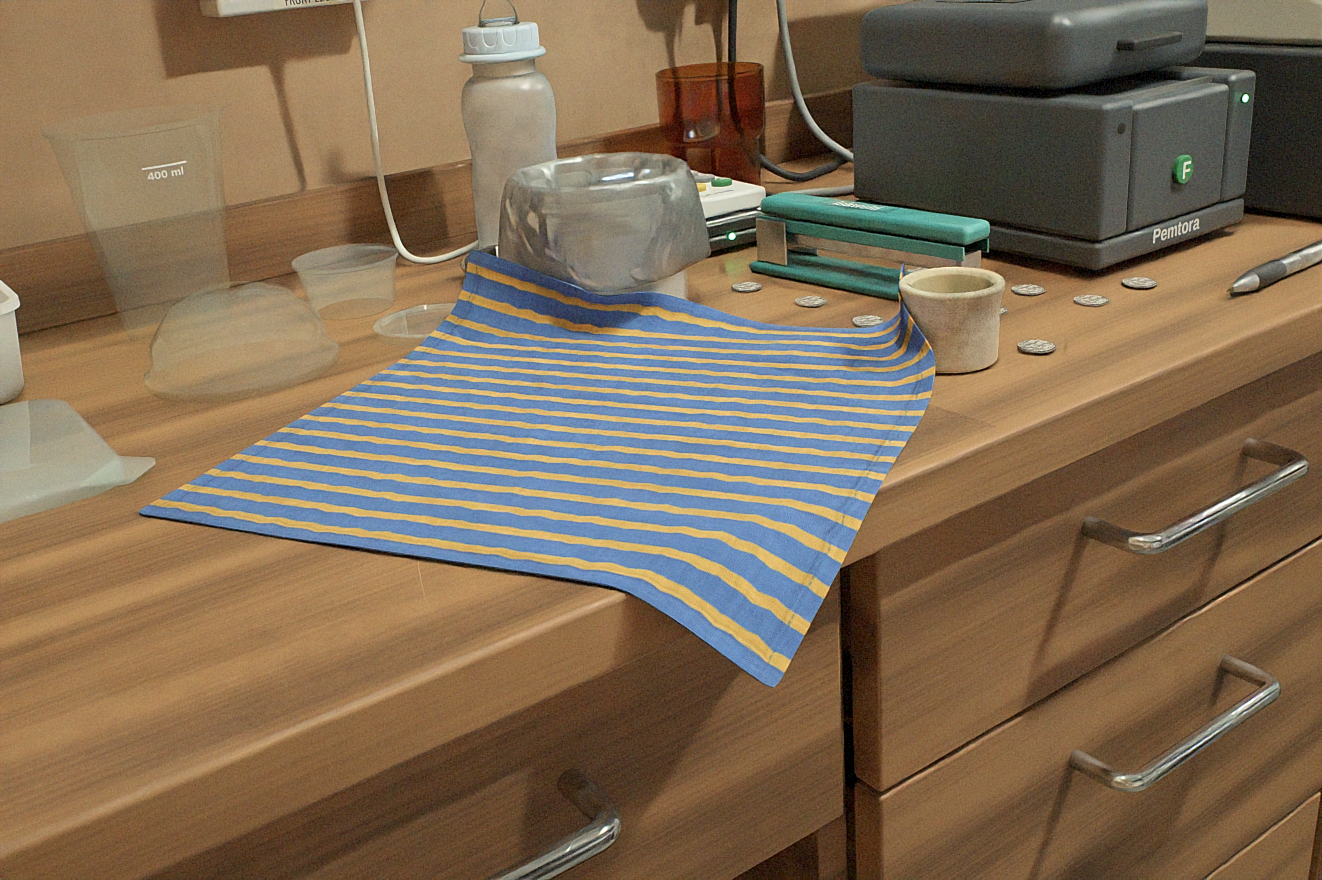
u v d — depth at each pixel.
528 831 0.454
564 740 0.453
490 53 0.807
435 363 0.664
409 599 0.438
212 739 0.370
